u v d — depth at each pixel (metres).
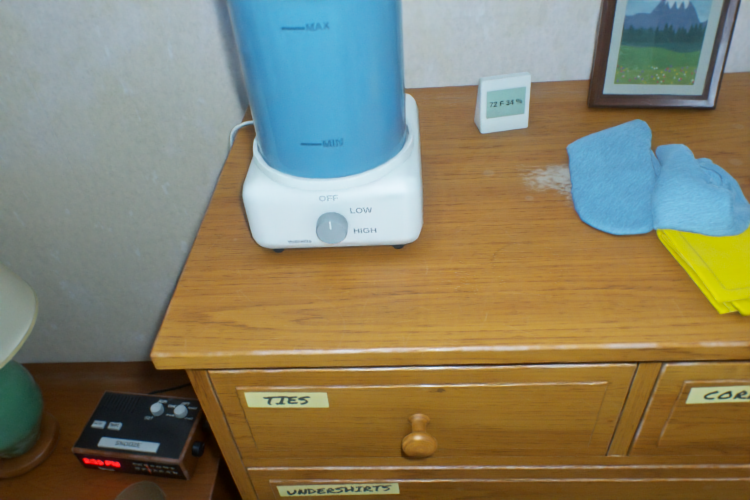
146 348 1.284
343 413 0.583
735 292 0.504
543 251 0.573
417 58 0.840
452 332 0.505
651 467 0.638
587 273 0.547
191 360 0.512
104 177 0.992
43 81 0.882
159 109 0.906
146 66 0.861
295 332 0.518
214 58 0.850
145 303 1.191
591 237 0.584
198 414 1.093
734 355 0.485
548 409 0.568
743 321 0.493
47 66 0.866
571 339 0.491
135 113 0.912
